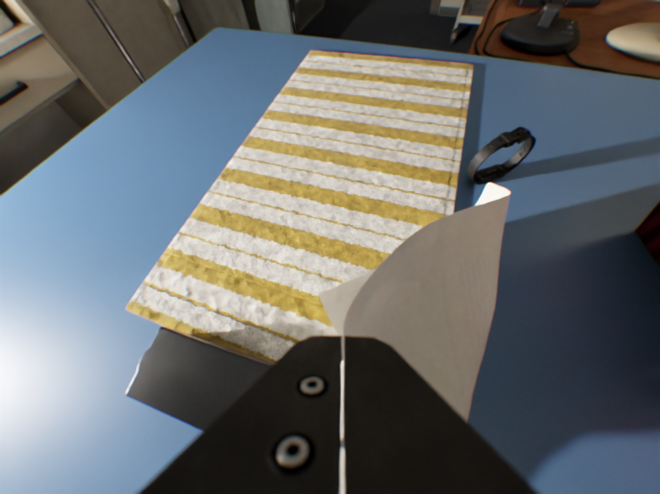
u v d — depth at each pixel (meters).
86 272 0.296
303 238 0.288
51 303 0.279
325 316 0.243
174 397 0.200
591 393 0.198
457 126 0.357
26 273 0.302
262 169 0.348
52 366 0.245
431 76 0.423
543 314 0.231
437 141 0.346
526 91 0.390
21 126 1.059
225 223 0.308
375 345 0.084
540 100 0.377
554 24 0.544
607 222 0.270
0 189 1.059
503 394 0.204
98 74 1.242
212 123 0.417
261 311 0.251
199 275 0.276
